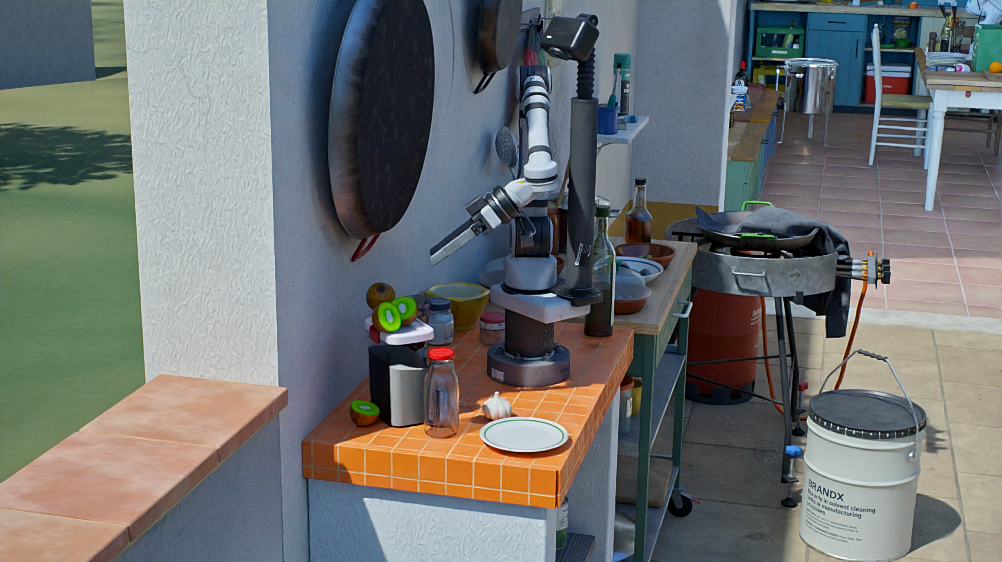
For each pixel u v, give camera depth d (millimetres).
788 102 10242
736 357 5017
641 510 3344
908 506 3887
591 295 2701
